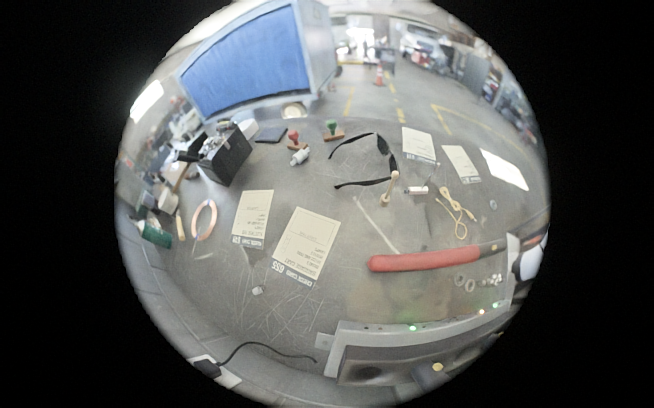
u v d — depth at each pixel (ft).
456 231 0.816
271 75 4.063
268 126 1.662
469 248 0.640
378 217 0.959
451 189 0.977
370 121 1.462
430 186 1.015
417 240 0.846
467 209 0.872
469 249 0.633
